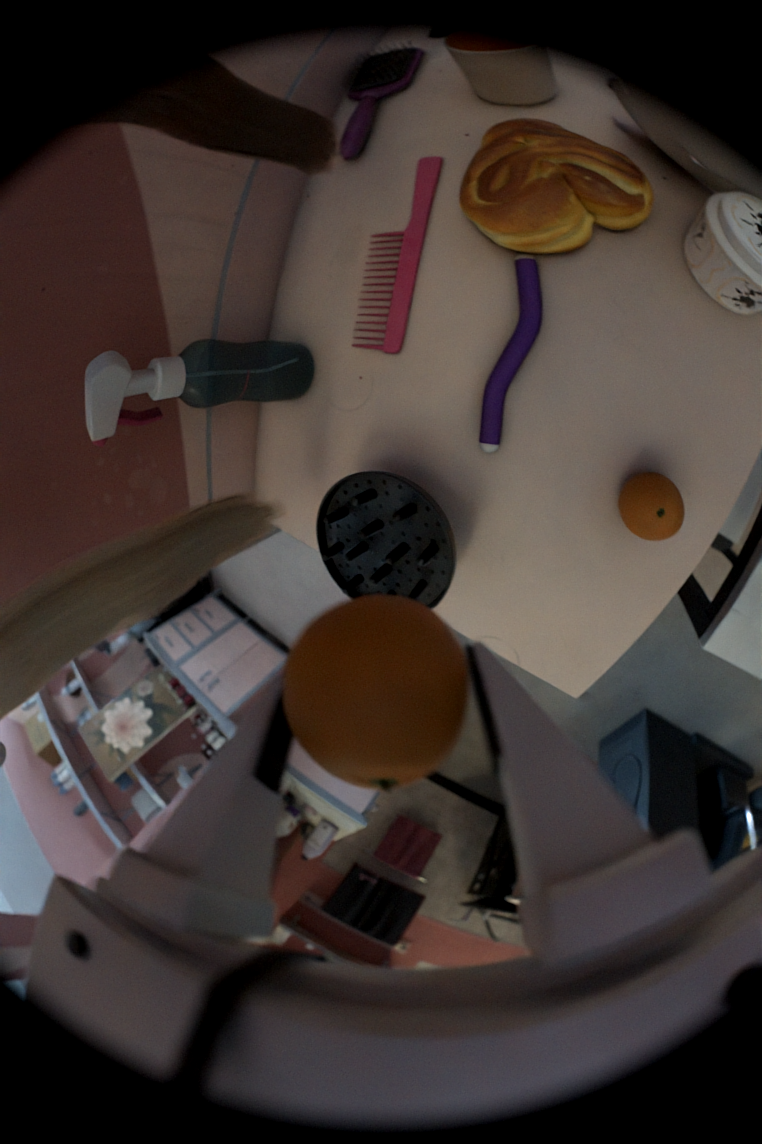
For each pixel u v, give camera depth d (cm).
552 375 17.8
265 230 16.9
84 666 191.3
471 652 7.4
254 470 37.7
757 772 70.0
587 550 22.5
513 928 115.7
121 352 15.9
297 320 24.8
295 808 132.4
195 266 15.7
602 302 12.8
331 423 29.2
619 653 24.4
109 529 23.9
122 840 97.5
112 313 12.8
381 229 16.3
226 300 20.1
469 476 25.1
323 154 6.4
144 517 27.5
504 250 13.9
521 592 27.4
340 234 17.8
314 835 110.5
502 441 22.3
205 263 16.2
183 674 183.9
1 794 64.6
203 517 19.0
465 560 29.0
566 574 24.4
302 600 194.7
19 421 10.7
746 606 16.8
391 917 118.0
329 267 20.3
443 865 157.7
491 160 7.0
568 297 13.9
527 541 25.0
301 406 29.9
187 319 19.2
